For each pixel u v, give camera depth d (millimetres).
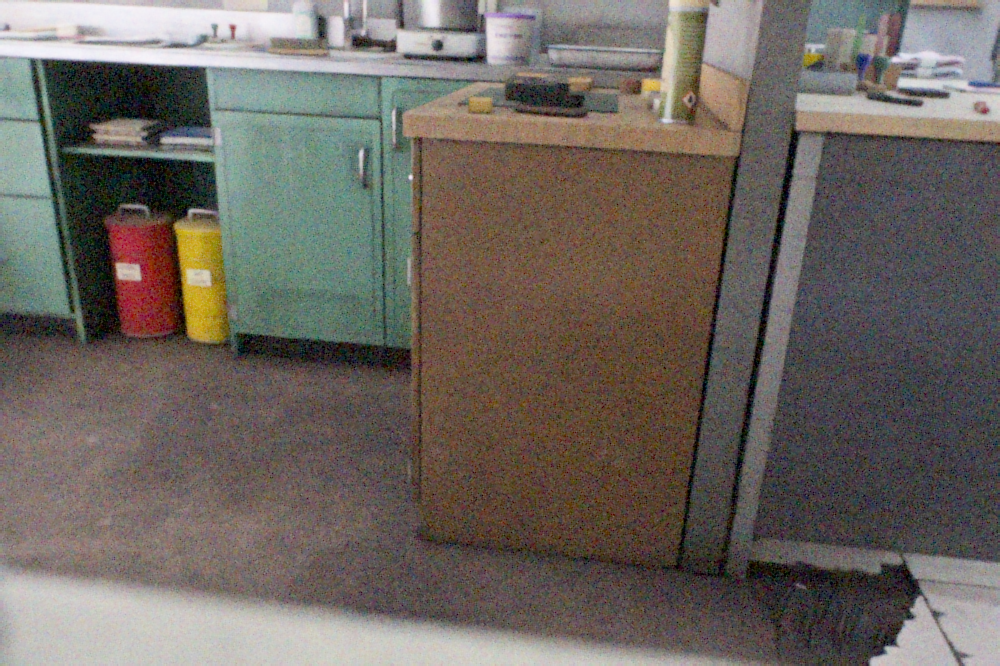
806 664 1388
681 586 1559
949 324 1357
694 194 1344
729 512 1804
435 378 1527
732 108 1292
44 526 1653
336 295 2333
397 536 1671
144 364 2414
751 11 1333
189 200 2863
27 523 1660
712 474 1519
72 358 2433
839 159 1286
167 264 2551
